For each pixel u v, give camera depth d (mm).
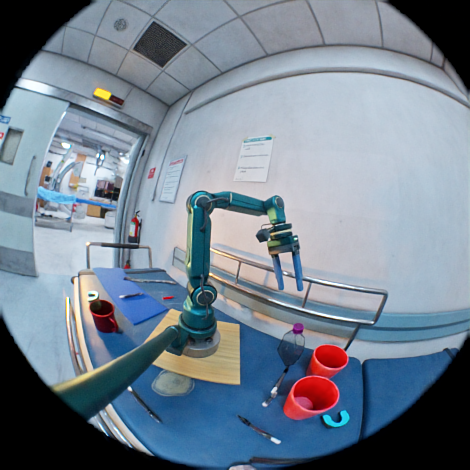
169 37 672
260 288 637
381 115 405
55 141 2138
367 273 414
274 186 706
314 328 461
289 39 625
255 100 868
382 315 308
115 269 599
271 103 788
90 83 682
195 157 1106
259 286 643
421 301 206
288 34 569
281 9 301
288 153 687
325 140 585
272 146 743
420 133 266
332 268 503
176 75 1222
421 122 245
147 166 1759
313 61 633
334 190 546
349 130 516
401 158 360
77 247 1702
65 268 979
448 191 177
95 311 236
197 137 1154
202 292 299
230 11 379
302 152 646
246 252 734
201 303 306
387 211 401
